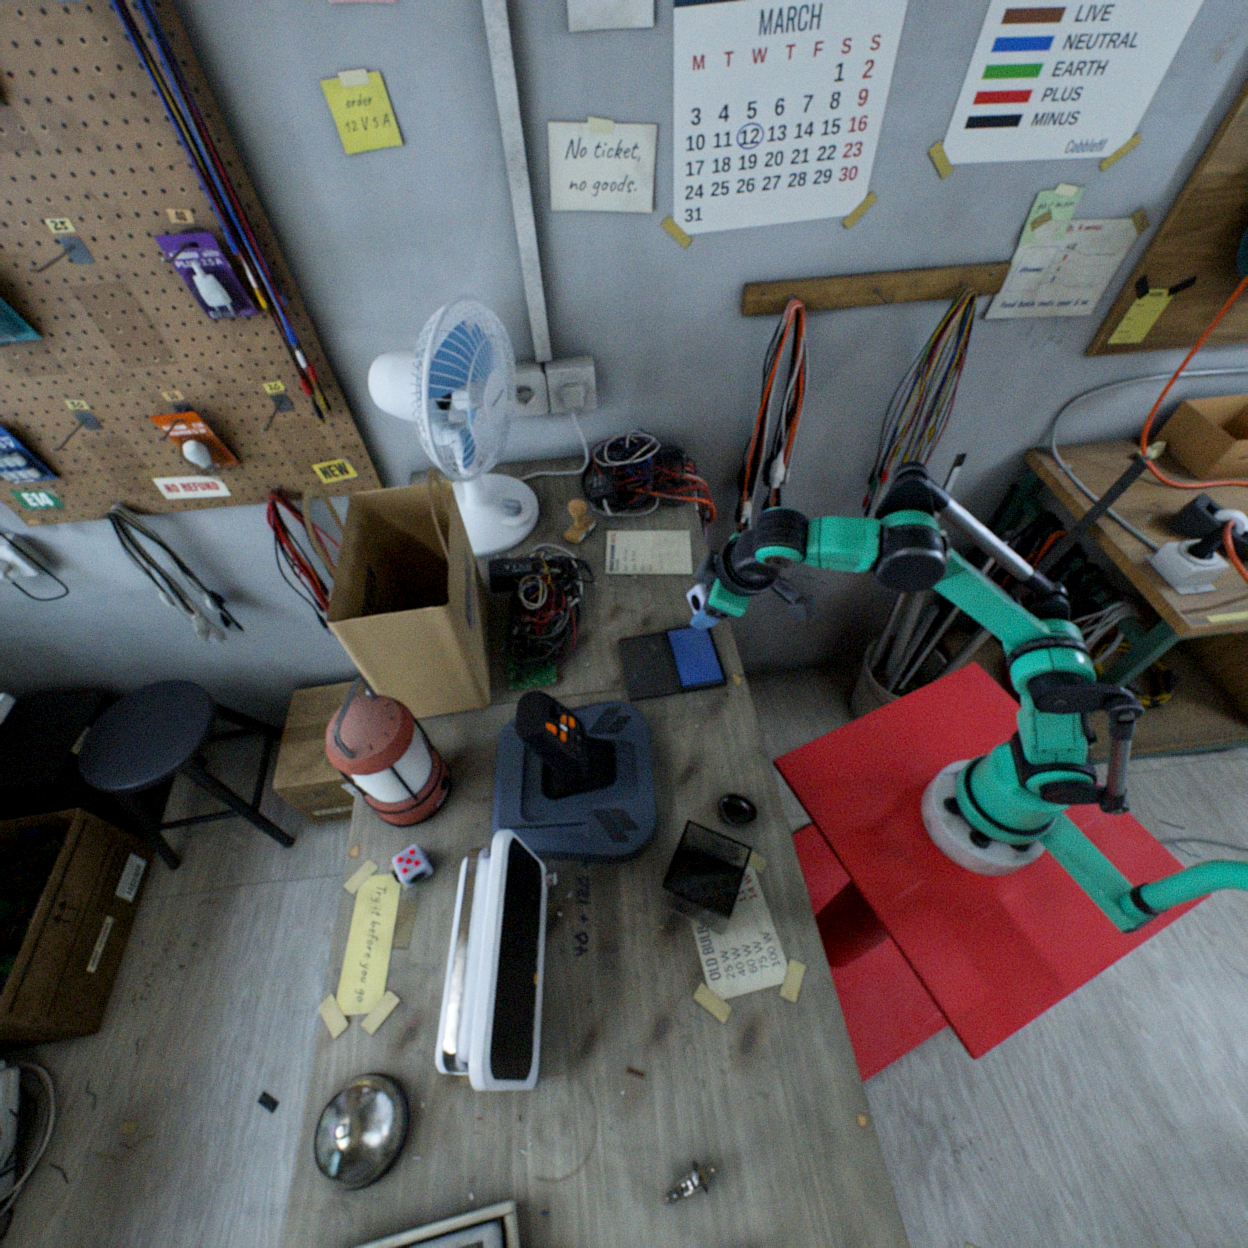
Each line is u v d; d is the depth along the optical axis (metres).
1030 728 0.612
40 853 1.471
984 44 0.804
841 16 0.766
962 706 0.950
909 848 0.817
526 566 0.921
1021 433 1.333
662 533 1.081
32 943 1.300
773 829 0.747
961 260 1.024
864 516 1.423
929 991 0.716
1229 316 1.146
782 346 1.040
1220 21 0.815
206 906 1.598
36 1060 1.398
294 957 1.515
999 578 1.506
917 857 0.810
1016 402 1.266
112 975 1.489
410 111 0.790
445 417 0.952
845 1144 0.562
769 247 0.972
